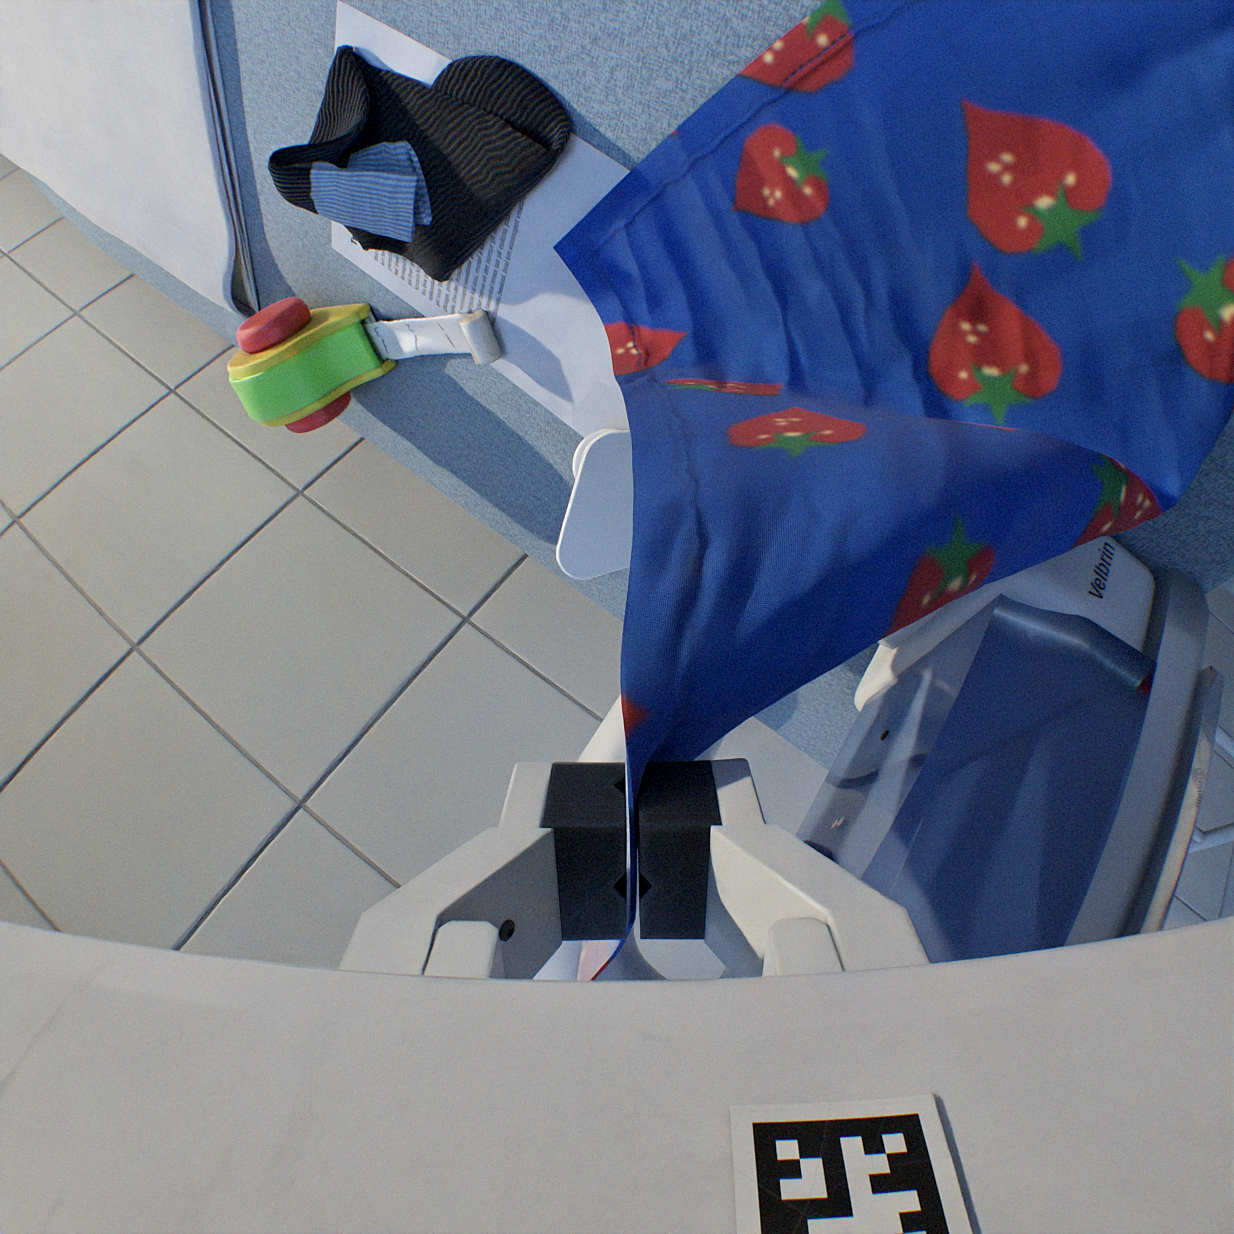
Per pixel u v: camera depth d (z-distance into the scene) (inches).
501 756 17.18
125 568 17.36
